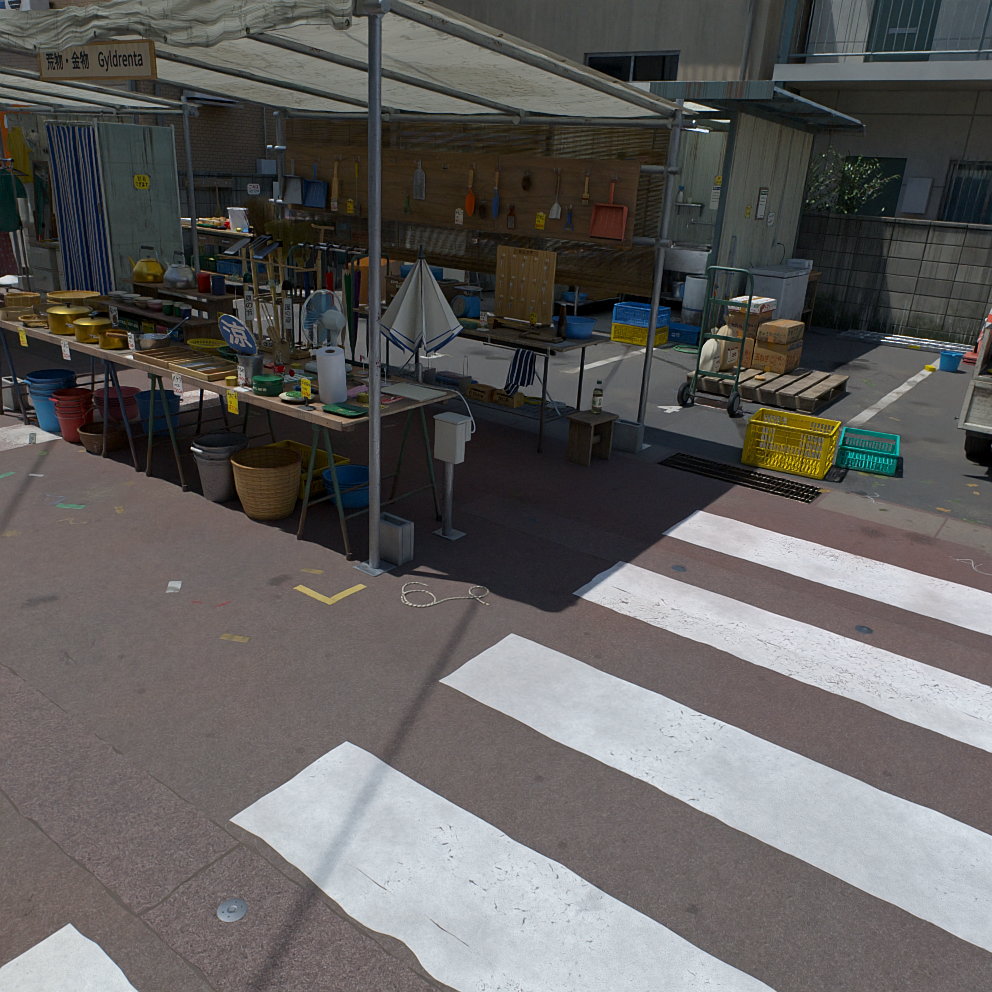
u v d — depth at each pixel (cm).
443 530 419.2
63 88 716.5
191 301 524.2
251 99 627.3
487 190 584.9
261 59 451.7
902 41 1144.2
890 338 1023.5
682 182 1151.1
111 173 738.2
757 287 949.9
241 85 569.0
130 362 439.0
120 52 384.4
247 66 474.9
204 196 1276.0
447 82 469.6
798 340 766.0
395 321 409.3
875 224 1042.5
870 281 1063.2
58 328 487.1
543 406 540.9
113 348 460.9
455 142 602.6
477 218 596.1
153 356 442.4
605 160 527.6
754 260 989.7
